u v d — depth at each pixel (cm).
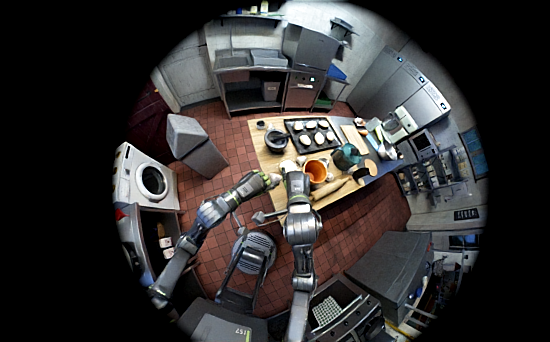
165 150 81.1
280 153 62.9
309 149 70.2
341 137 85.9
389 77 142.3
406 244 117.3
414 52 85.3
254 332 16.6
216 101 150.2
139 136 42.8
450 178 123.6
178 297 51.6
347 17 59.6
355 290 85.8
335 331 49.6
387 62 125.0
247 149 147.3
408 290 59.7
